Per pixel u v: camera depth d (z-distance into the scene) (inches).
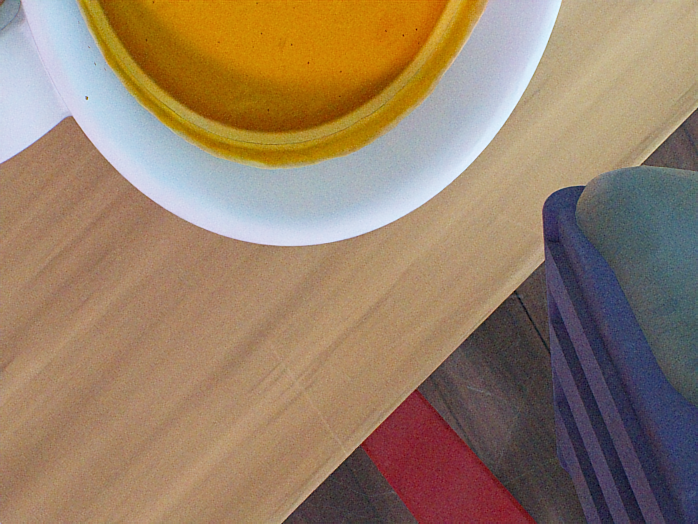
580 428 4.88
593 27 11.37
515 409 48.26
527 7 9.22
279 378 11.23
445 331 11.42
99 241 10.88
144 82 9.32
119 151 8.80
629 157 11.54
